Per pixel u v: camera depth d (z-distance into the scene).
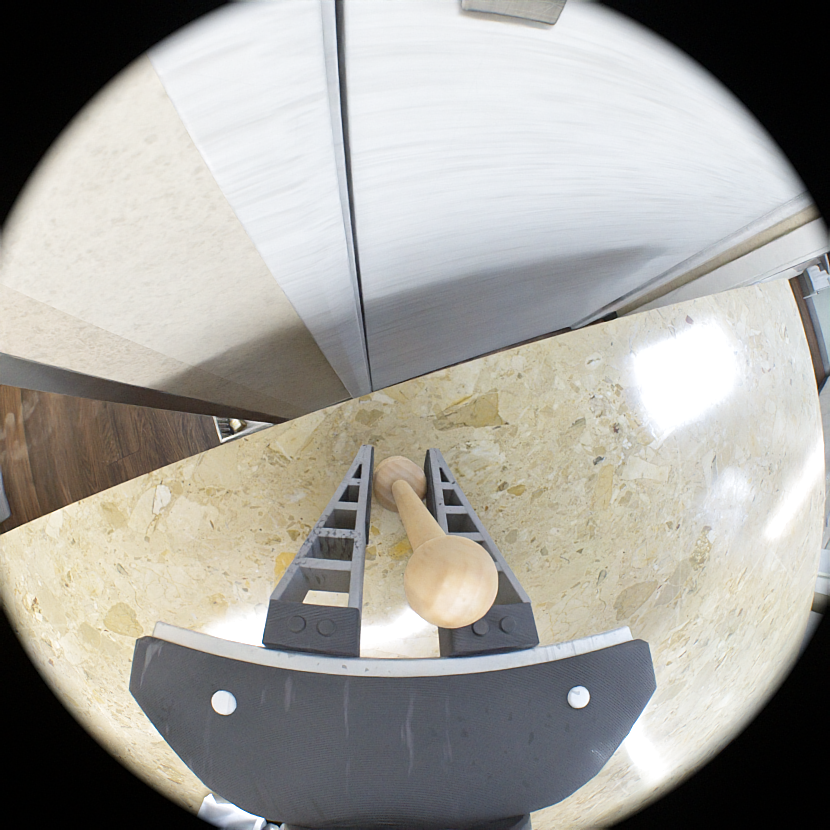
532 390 0.152
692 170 0.176
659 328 0.166
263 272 0.186
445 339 0.616
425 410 0.145
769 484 0.178
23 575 0.105
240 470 0.134
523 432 0.150
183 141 0.073
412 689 0.055
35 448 0.785
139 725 0.109
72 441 0.822
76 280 0.098
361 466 0.119
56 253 0.076
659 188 0.210
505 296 0.457
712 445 0.167
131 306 0.145
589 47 0.070
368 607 0.137
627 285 0.639
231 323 0.231
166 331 0.192
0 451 0.737
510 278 0.382
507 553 0.146
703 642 0.161
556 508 0.150
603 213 0.252
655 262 0.488
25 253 0.061
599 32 0.060
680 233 0.346
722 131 0.114
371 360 0.569
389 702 0.052
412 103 0.100
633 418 0.159
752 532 0.172
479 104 0.107
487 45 0.072
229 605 0.129
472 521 0.100
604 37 0.062
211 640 0.061
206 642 0.060
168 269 0.136
